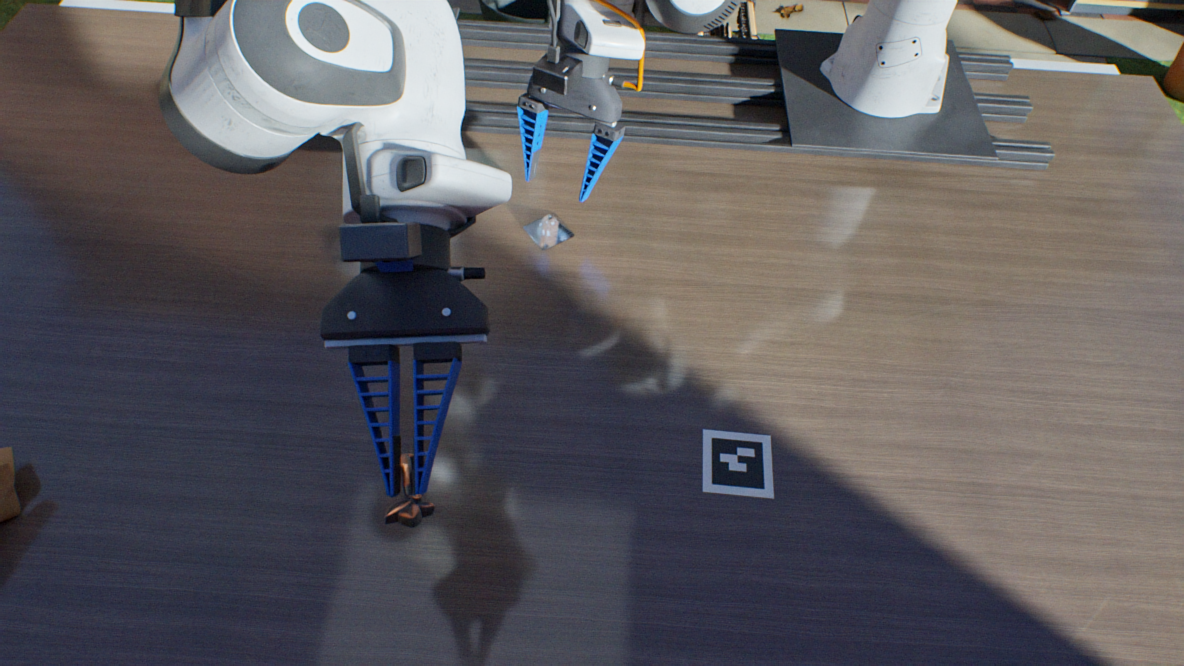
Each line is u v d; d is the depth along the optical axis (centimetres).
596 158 93.7
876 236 103.7
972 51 263.0
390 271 52.7
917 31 104.1
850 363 90.9
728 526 78.1
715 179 109.5
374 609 72.0
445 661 69.4
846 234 103.8
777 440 84.3
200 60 49.7
